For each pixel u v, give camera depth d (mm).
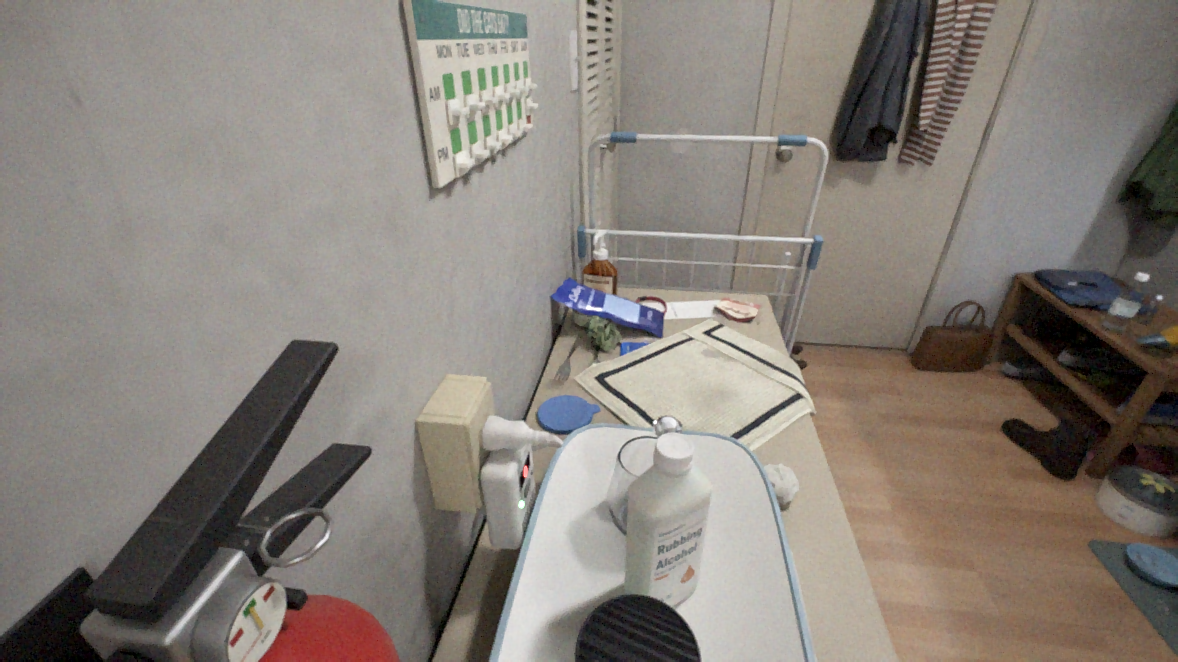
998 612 1355
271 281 284
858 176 2117
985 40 1832
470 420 472
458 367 565
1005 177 2032
